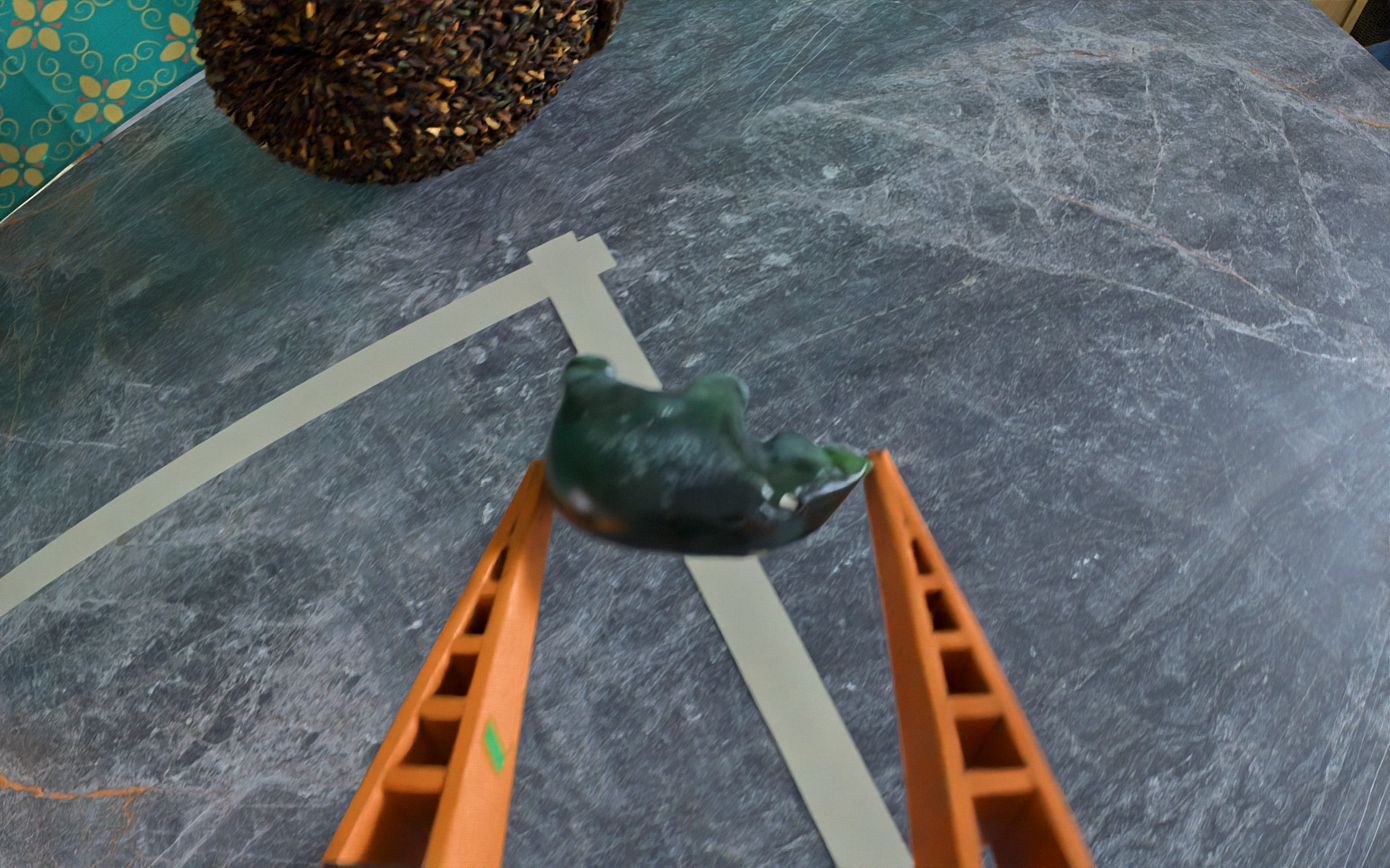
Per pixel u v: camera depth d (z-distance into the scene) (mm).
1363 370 239
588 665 256
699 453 138
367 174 279
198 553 298
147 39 394
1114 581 235
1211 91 297
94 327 362
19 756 283
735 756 239
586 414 147
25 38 338
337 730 263
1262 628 219
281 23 212
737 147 320
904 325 278
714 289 296
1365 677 205
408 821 117
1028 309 272
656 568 263
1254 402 244
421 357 308
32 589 310
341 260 337
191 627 287
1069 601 236
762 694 243
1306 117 285
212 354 334
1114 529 240
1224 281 262
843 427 268
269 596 285
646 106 339
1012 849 105
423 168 293
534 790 245
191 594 292
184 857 256
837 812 228
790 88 329
